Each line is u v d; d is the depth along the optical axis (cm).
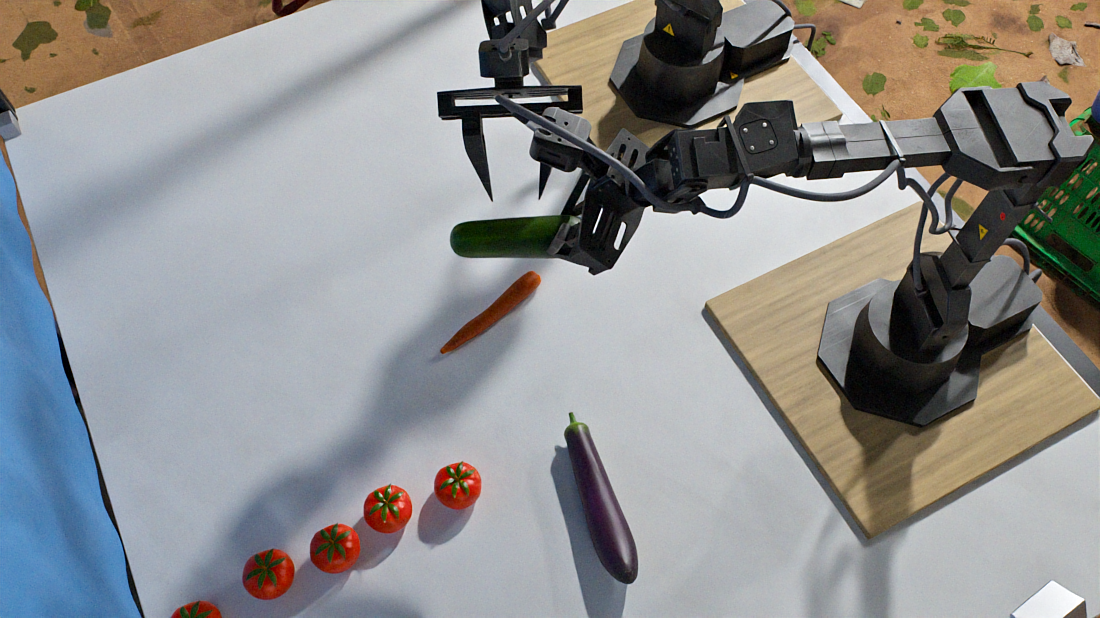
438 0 160.7
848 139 84.7
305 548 113.0
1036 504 115.7
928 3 267.9
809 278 130.7
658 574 111.4
